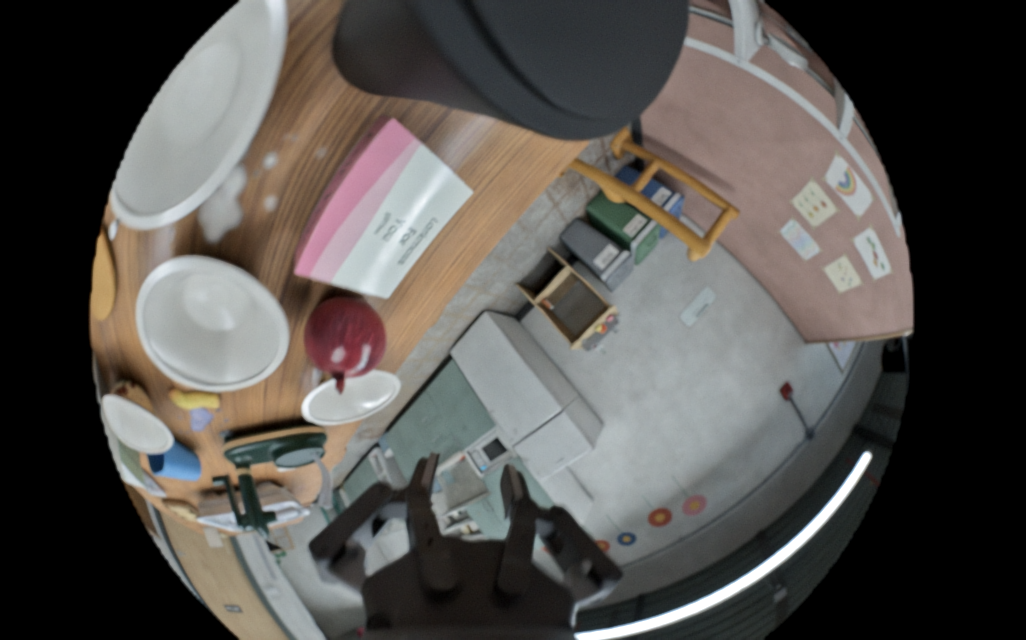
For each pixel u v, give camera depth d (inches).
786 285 42.79
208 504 6.54
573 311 94.32
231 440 6.99
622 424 79.20
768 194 30.84
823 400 34.74
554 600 2.06
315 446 10.58
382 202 4.98
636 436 75.76
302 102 2.97
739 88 17.06
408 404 110.08
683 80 26.58
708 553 49.15
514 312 105.40
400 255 6.49
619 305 85.11
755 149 25.52
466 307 80.29
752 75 11.99
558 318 94.04
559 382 83.78
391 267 6.59
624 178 69.05
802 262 31.47
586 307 91.74
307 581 82.18
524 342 89.96
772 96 11.84
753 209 39.21
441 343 87.75
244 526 4.88
